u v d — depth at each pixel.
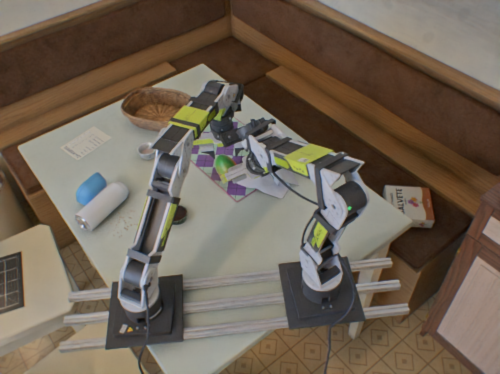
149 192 1.110
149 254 1.083
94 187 1.424
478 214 1.346
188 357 1.137
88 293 1.251
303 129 2.123
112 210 1.438
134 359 1.440
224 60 2.537
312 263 1.093
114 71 2.406
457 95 1.659
